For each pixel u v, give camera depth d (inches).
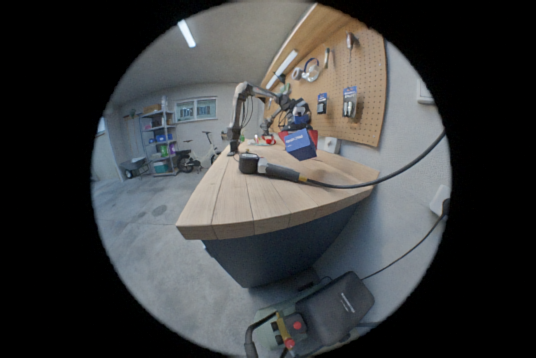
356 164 14.36
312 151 11.54
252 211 6.83
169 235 30.33
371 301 5.51
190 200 6.93
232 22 15.01
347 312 5.52
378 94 8.15
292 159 21.99
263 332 6.90
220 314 12.46
